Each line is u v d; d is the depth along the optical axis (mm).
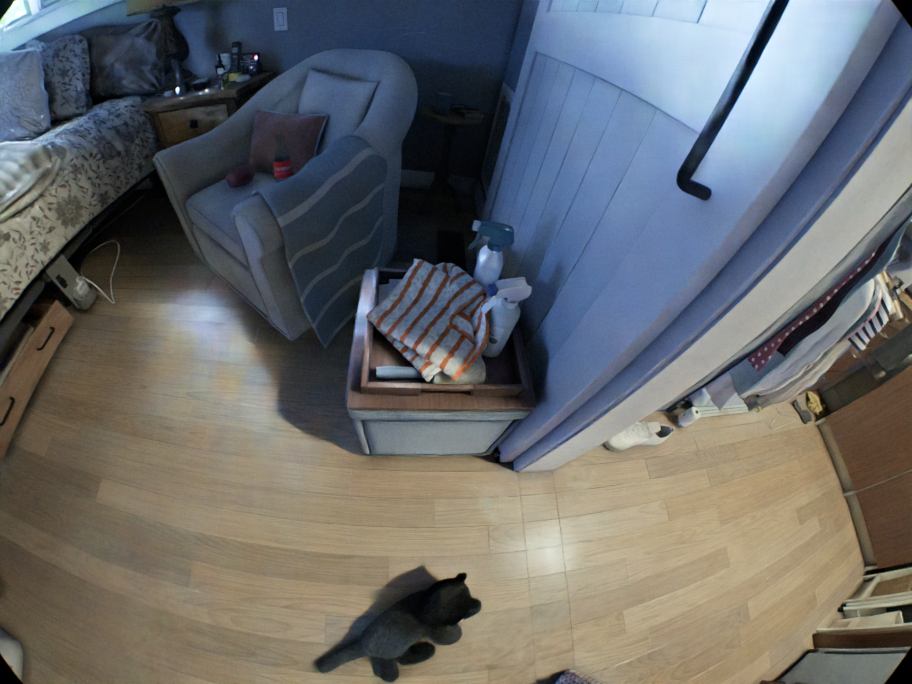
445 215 1690
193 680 398
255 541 673
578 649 616
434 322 624
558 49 600
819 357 578
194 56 996
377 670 527
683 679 536
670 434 996
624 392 474
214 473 749
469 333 612
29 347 634
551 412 632
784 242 215
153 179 1378
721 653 576
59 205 640
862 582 654
